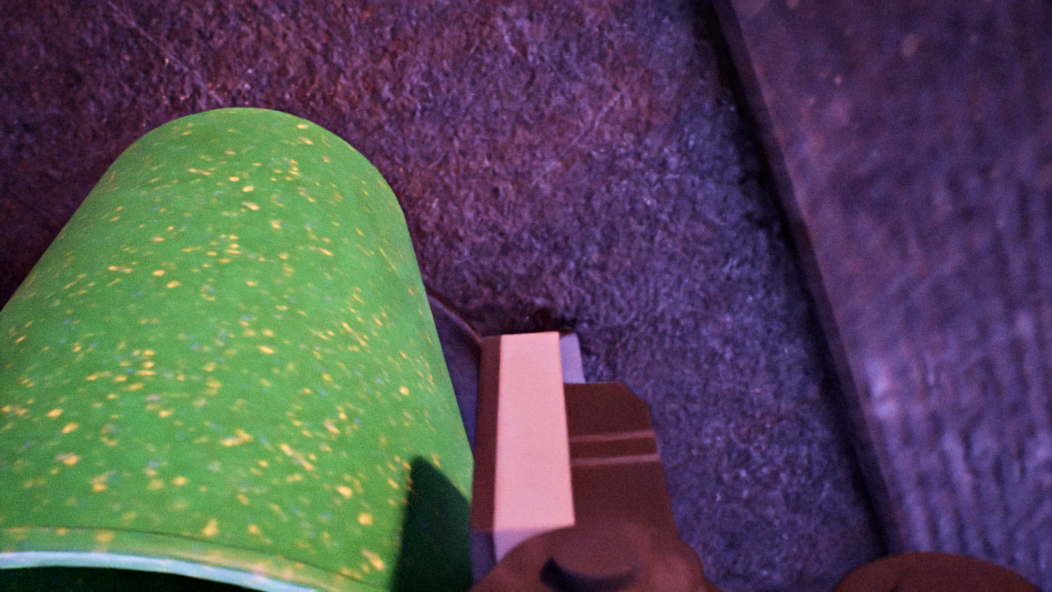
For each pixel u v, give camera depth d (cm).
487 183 36.2
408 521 10.9
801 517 49.0
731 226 39.6
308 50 32.3
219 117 17.3
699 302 41.0
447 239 36.9
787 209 37.9
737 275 40.8
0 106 30.6
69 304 12.5
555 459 8.6
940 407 44.9
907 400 44.1
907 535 48.9
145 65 31.2
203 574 8.9
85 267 13.3
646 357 41.7
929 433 45.6
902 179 38.1
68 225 15.6
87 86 31.0
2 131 31.0
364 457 11.2
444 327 36.1
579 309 39.8
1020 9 35.7
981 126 37.8
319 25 32.0
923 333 42.4
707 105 36.8
